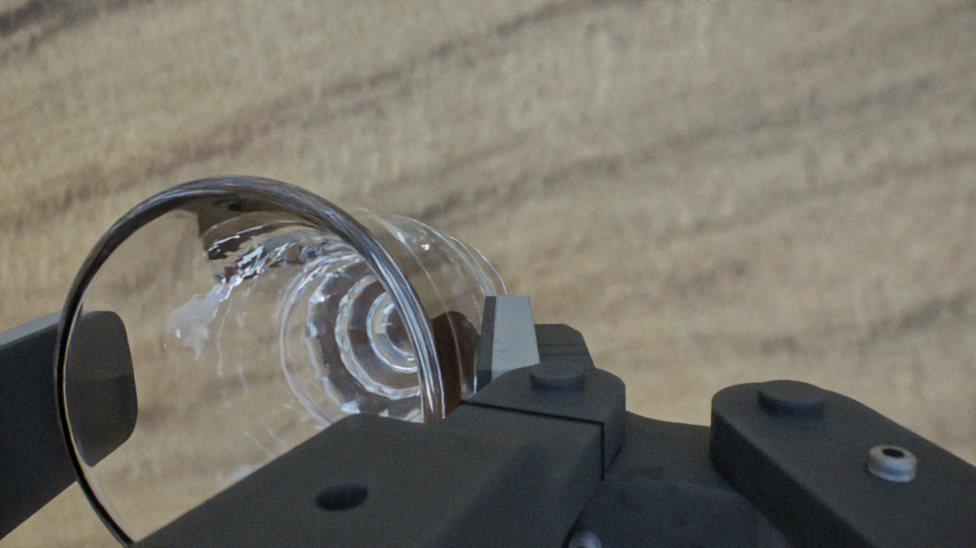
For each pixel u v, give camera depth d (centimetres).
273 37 15.6
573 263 14.3
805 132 13.0
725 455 5.1
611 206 14.0
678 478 5.2
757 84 13.2
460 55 14.6
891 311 12.9
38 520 18.3
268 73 15.7
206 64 16.1
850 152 12.9
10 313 18.0
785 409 5.0
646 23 13.6
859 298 13.0
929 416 12.9
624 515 5.3
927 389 12.9
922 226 12.7
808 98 13.0
